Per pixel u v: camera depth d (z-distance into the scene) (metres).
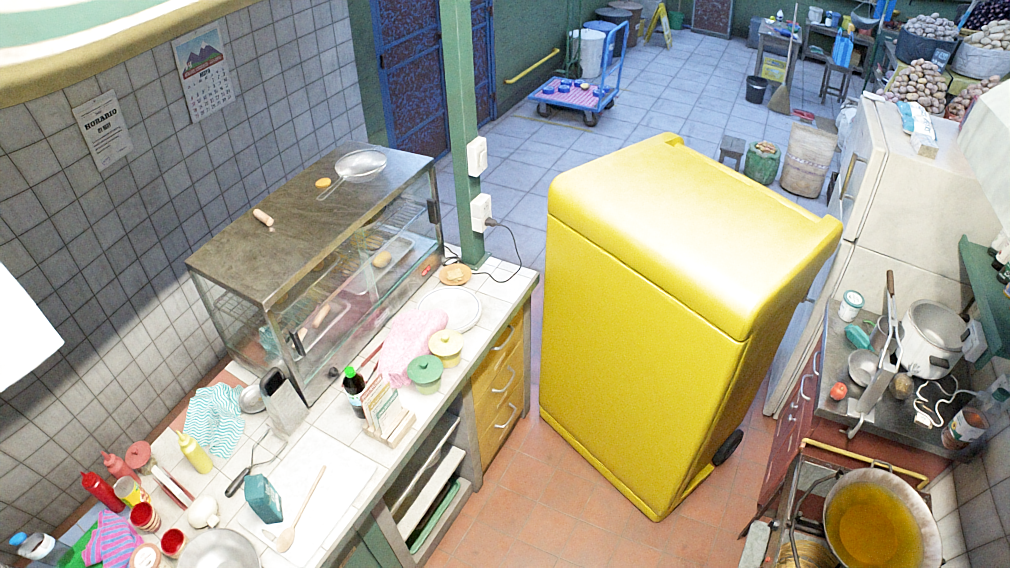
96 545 1.152
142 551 1.114
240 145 2.641
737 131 4.984
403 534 1.829
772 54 7.119
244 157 2.694
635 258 1.614
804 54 6.943
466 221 1.974
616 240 1.651
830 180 4.313
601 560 2.066
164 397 2.580
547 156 4.582
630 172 1.826
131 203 2.118
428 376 1.606
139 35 1.856
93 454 2.172
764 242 1.524
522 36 5.086
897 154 1.493
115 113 1.881
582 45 5.720
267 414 1.591
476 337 1.828
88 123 1.778
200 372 2.805
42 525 1.990
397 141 3.932
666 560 2.040
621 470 2.210
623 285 1.713
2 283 0.661
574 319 2.026
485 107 4.968
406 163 1.801
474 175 1.825
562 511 2.252
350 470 1.438
